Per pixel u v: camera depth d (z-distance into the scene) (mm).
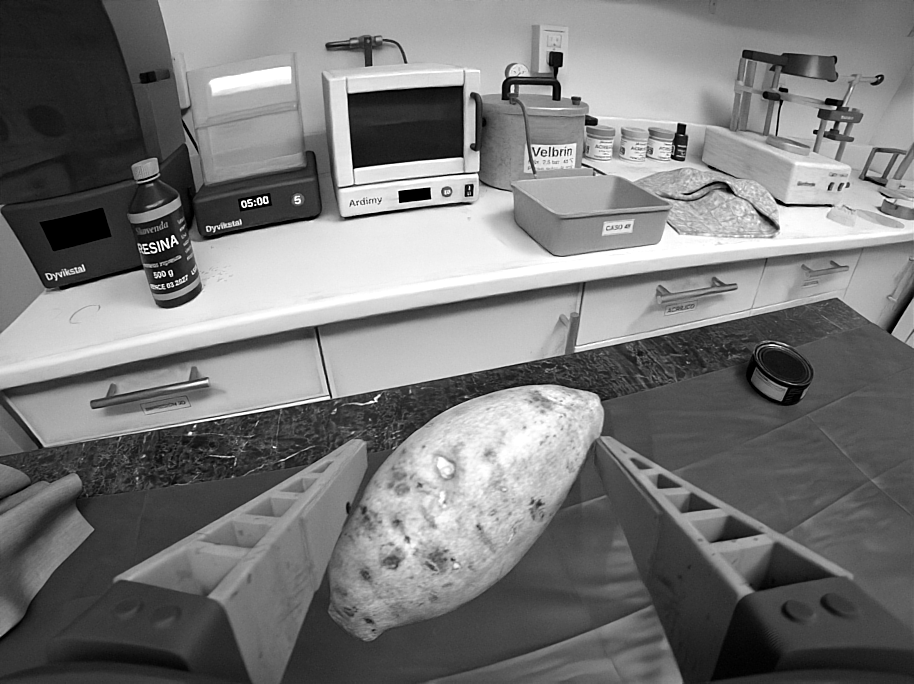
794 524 351
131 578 61
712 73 1075
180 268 495
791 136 1274
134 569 64
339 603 131
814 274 769
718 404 484
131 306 521
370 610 127
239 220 666
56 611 282
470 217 714
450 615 311
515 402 146
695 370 534
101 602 55
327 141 816
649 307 721
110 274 602
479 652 288
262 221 680
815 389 498
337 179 659
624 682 262
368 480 412
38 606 285
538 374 531
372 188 684
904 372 520
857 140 1373
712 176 876
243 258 615
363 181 672
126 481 391
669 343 578
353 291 534
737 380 516
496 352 676
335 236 663
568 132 752
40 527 303
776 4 995
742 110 996
